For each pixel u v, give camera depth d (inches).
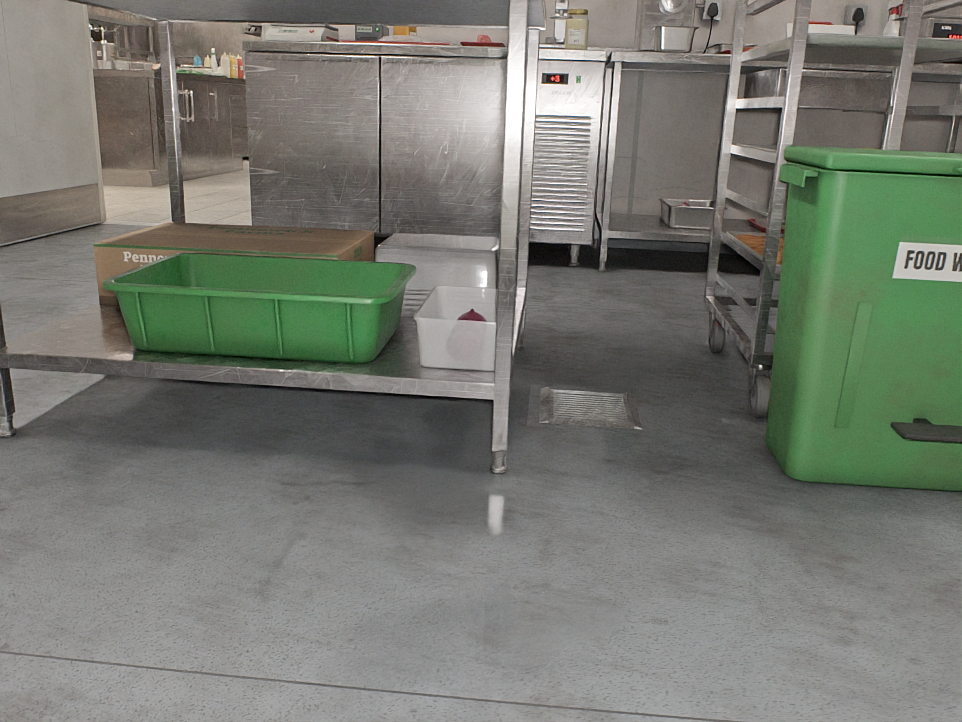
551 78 128.64
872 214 53.30
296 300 58.10
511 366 57.94
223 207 202.69
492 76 129.23
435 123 132.15
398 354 63.56
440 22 81.18
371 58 130.11
